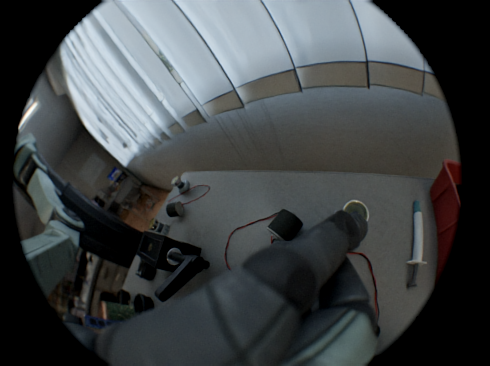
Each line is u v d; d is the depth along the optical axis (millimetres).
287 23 77
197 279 148
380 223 80
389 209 79
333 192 137
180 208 251
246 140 408
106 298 559
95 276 382
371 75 73
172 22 90
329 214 125
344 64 84
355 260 78
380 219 82
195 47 139
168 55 167
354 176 130
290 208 157
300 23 69
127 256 462
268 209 173
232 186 239
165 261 121
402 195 71
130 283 193
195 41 126
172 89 242
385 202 86
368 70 65
